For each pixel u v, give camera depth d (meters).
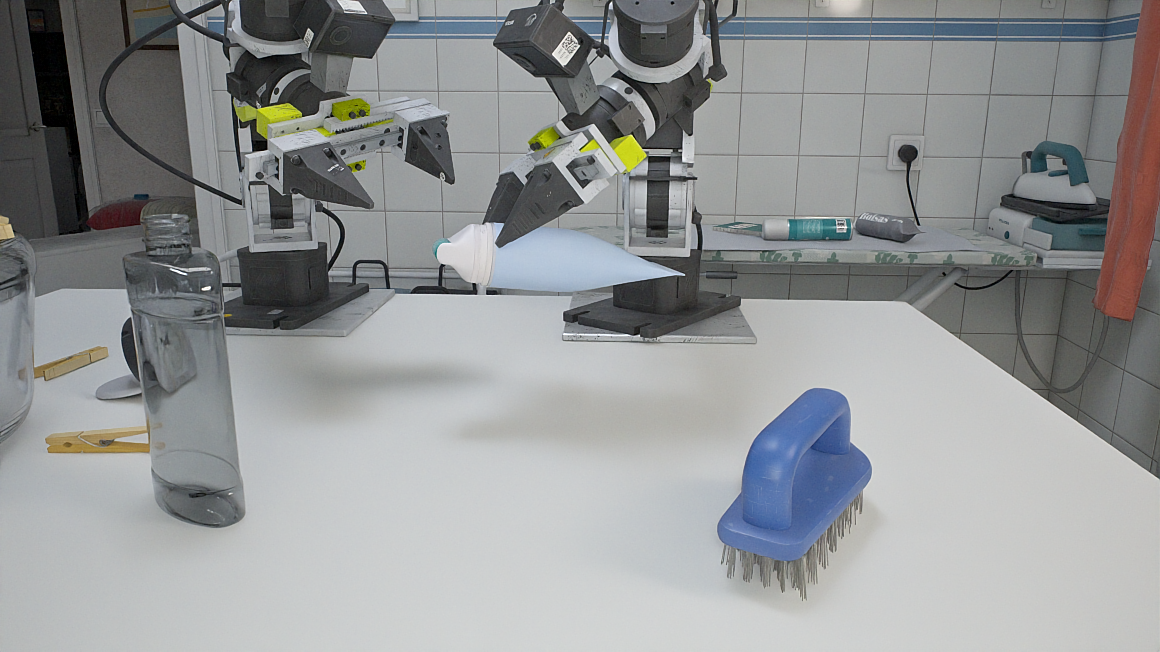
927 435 0.670
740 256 1.725
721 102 2.067
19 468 0.599
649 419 0.701
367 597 0.446
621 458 0.623
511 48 0.627
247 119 0.806
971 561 0.485
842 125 2.068
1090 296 2.027
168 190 3.913
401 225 2.182
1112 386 1.930
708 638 0.414
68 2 3.700
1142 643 0.411
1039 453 0.636
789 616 0.432
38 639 0.409
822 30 2.013
